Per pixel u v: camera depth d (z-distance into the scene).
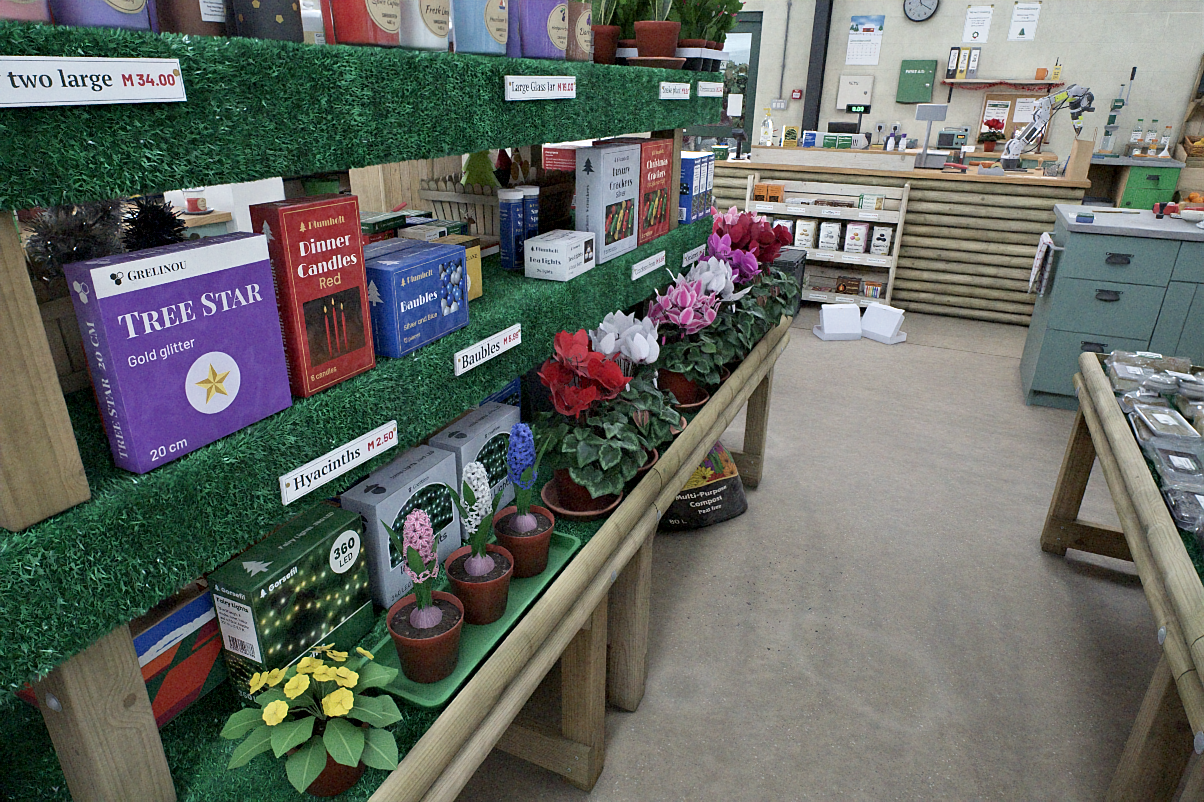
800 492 2.818
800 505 2.730
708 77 2.094
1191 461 1.654
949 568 2.385
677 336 1.985
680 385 1.911
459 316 1.217
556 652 1.219
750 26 7.638
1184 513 1.453
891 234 4.871
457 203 1.830
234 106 0.759
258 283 0.846
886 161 4.845
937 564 2.404
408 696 0.986
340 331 0.980
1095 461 3.095
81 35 0.621
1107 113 6.548
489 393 1.320
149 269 0.727
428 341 1.149
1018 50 6.657
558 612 1.198
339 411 0.979
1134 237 3.201
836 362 4.163
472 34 1.169
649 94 1.726
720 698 1.862
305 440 0.931
